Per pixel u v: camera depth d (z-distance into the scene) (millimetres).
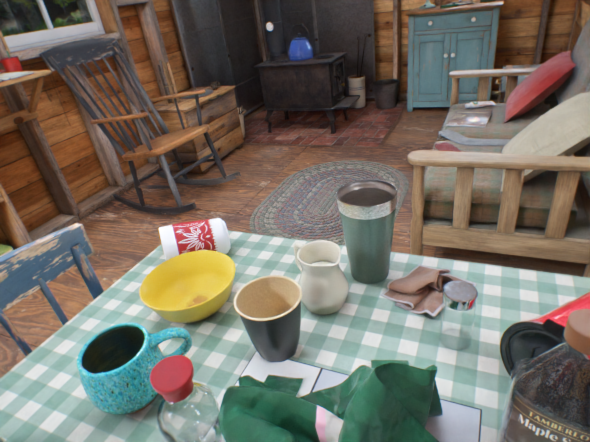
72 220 2710
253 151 3519
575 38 3343
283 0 4226
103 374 463
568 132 1402
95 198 2939
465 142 2017
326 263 643
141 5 3136
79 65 2636
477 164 1416
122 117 2303
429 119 3682
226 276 692
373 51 4136
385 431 377
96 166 3005
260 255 789
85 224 2700
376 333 583
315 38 4294
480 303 609
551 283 627
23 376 594
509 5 3656
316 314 631
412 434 391
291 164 3161
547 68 2072
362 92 4170
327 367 542
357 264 660
